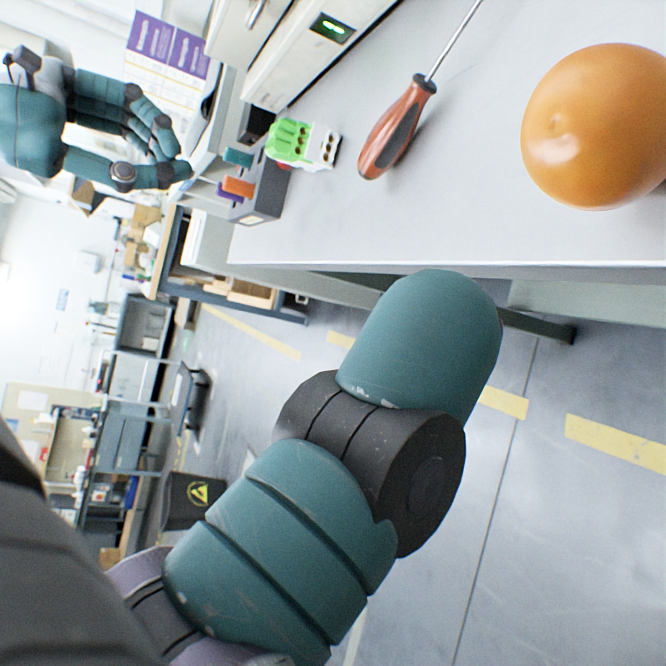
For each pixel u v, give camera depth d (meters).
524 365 1.209
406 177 0.328
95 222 7.570
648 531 0.876
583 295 0.888
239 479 0.097
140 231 2.590
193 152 1.067
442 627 1.274
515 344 1.250
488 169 0.252
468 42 0.294
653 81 0.136
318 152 0.446
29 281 7.330
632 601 0.876
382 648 1.475
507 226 0.230
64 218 7.402
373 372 0.100
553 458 1.081
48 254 7.381
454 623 1.240
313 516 0.085
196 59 1.137
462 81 0.291
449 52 0.311
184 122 1.342
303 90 0.615
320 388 0.107
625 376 0.973
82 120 0.714
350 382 0.103
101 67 1.673
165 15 1.233
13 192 6.500
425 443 0.094
